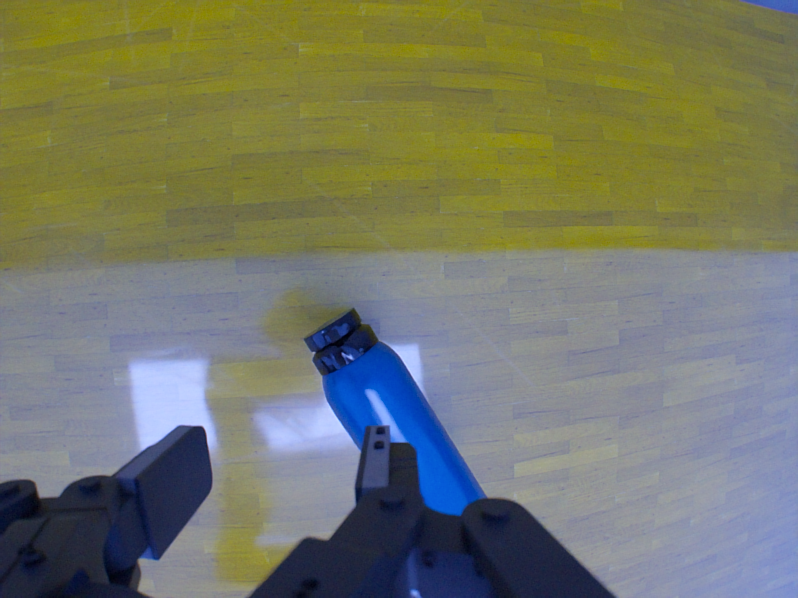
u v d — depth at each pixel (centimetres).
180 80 29.4
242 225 30.5
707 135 36.7
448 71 32.6
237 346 30.6
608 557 35.9
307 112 31.0
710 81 36.8
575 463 34.9
